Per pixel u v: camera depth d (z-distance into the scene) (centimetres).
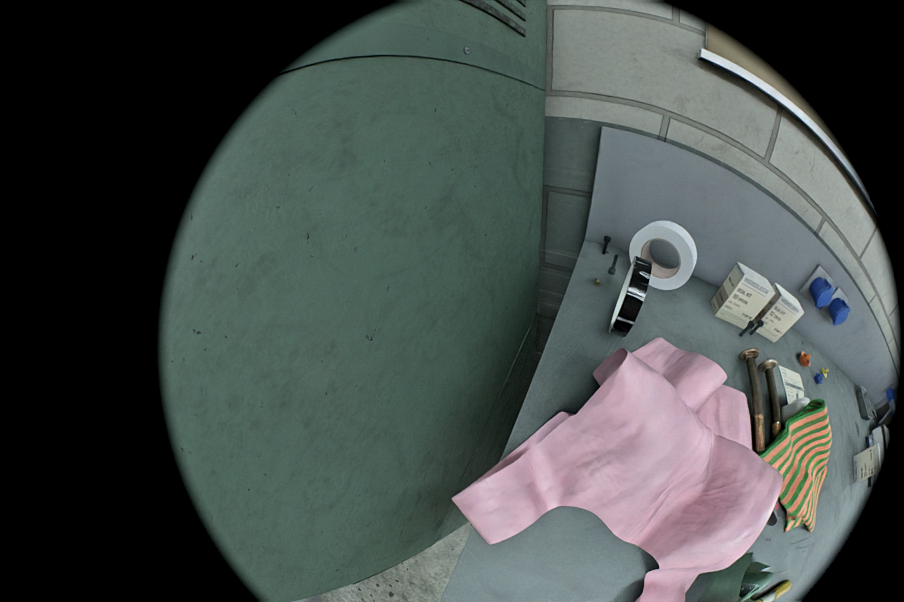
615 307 30.2
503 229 28.0
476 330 30.4
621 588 11.5
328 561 7.5
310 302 7.8
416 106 7.4
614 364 20.9
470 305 26.5
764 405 21.1
